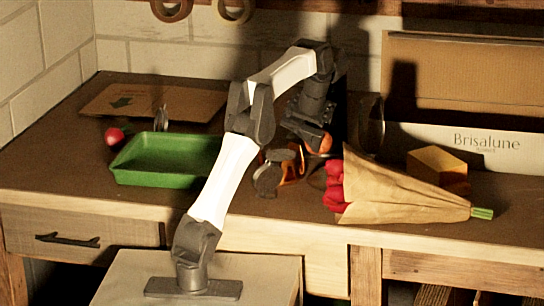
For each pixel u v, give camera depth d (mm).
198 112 3209
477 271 2603
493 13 3123
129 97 3326
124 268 2645
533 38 2875
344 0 3238
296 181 2822
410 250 2593
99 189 2844
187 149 3012
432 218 2599
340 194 2565
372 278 2687
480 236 2559
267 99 2533
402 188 2568
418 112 3013
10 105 3131
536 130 2940
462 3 3139
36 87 3249
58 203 2840
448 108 2986
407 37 2930
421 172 2771
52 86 3335
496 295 3029
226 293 2512
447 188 2722
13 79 3131
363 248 2664
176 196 2793
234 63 3440
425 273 2645
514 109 2936
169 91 3347
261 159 2879
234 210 2716
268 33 3371
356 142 3029
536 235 2553
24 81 3187
